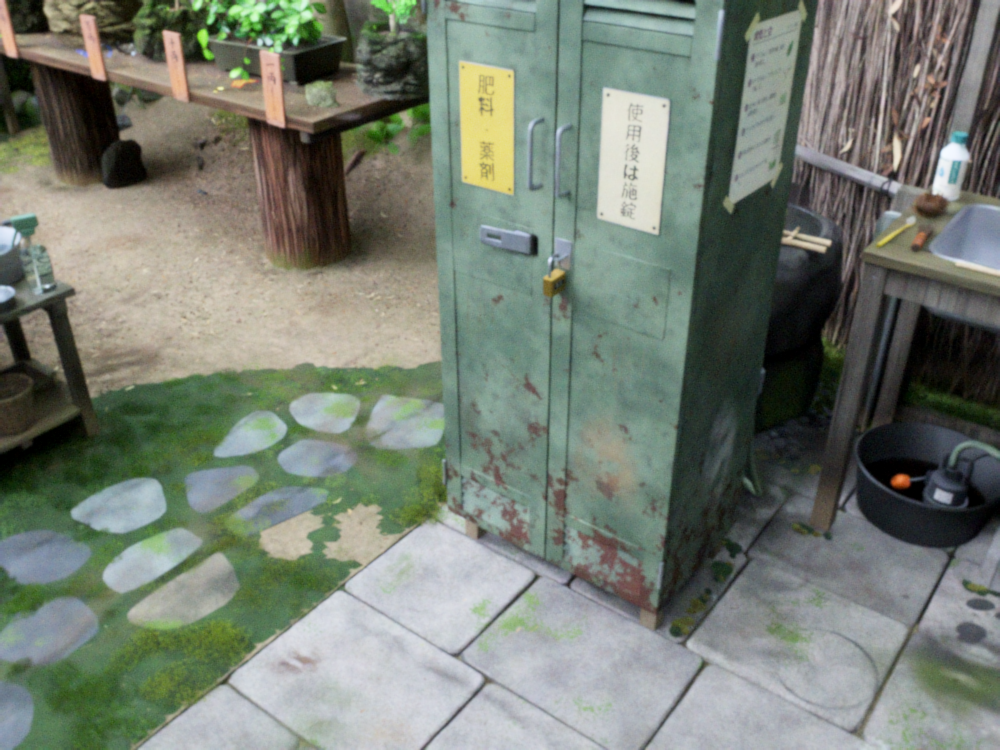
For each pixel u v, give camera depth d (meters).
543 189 1.716
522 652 2.052
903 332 2.499
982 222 2.229
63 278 3.643
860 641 2.074
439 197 1.882
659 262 1.633
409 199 4.004
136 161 4.476
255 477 2.573
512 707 1.929
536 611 2.155
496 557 2.308
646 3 1.454
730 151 1.552
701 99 1.455
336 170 3.571
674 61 1.459
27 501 2.484
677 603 2.176
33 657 2.035
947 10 2.505
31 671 2.003
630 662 2.028
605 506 1.972
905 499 2.258
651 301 1.675
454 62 1.720
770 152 1.693
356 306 3.428
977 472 2.456
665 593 2.011
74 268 3.712
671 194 1.562
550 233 1.749
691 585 2.225
